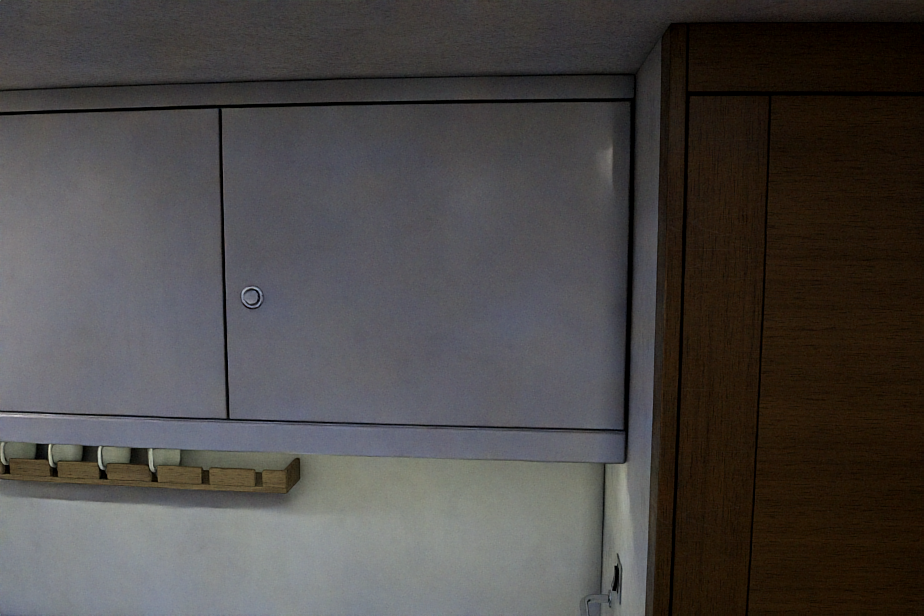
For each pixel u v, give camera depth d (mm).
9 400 1288
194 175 1215
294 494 1607
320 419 1235
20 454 1590
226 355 1248
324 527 1608
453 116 1166
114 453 1564
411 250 1193
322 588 1623
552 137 1154
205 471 1610
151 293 1242
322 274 1211
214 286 1231
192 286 1234
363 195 1192
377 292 1205
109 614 1681
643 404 1032
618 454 1189
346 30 892
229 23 857
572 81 1142
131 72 1115
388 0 775
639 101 1097
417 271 1195
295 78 1174
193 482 1529
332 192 1196
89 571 1675
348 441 1230
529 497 1557
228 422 1251
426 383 1212
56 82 1180
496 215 1174
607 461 1192
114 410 1270
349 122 1182
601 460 1192
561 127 1151
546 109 1151
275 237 1212
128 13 810
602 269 1167
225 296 1242
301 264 1213
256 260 1219
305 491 1604
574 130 1150
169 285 1238
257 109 1195
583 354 1183
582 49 984
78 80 1168
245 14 822
